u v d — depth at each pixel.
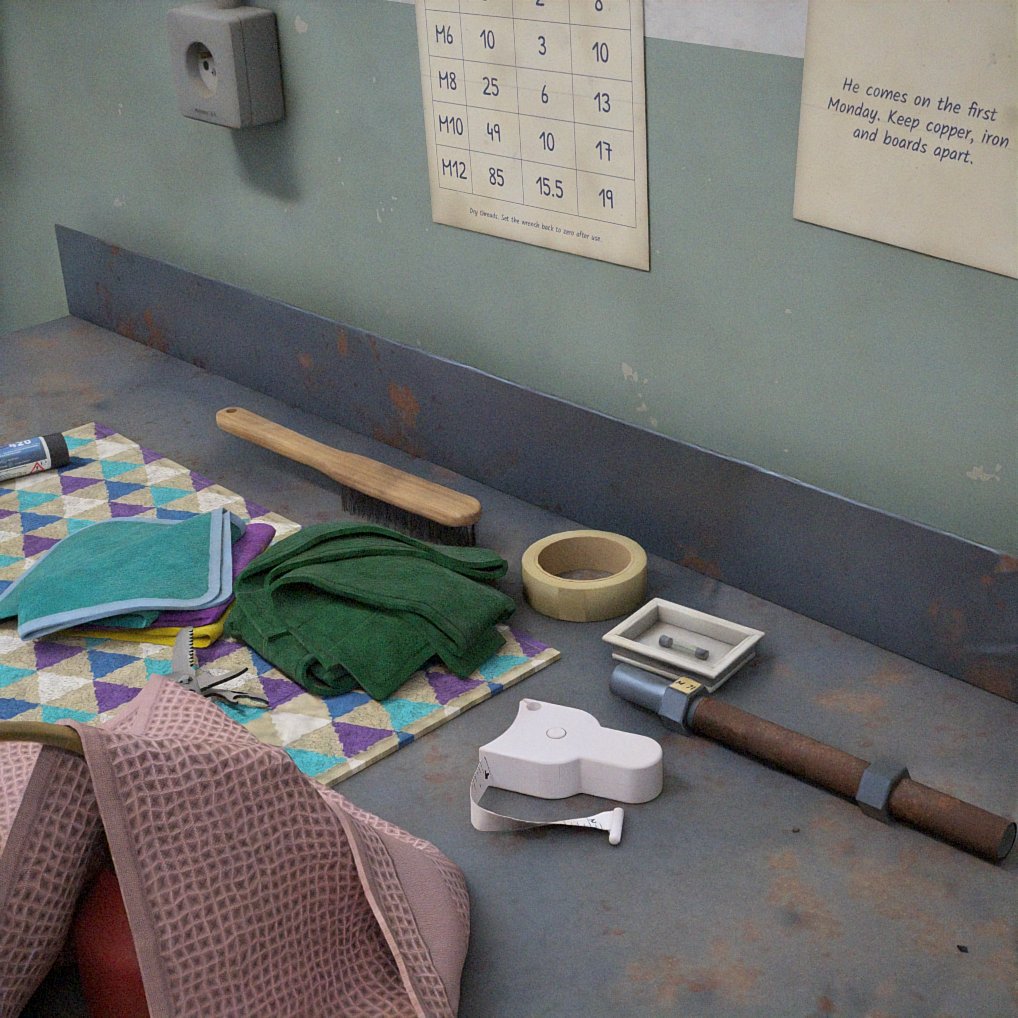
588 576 1.080
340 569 0.989
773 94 0.945
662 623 1.014
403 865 0.732
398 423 1.262
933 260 0.906
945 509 0.957
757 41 0.941
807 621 1.016
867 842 0.822
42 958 0.649
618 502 1.110
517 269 1.155
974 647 0.933
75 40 1.477
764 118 0.956
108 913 0.669
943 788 0.859
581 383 1.147
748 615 1.026
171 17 1.273
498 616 0.989
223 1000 0.669
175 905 0.657
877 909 0.777
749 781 0.871
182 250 1.468
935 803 0.812
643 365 1.097
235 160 1.360
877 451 0.979
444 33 1.125
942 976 0.735
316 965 0.713
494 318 1.191
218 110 1.270
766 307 1.003
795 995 0.728
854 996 0.726
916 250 0.910
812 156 0.939
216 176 1.388
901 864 0.805
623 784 0.852
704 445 1.081
